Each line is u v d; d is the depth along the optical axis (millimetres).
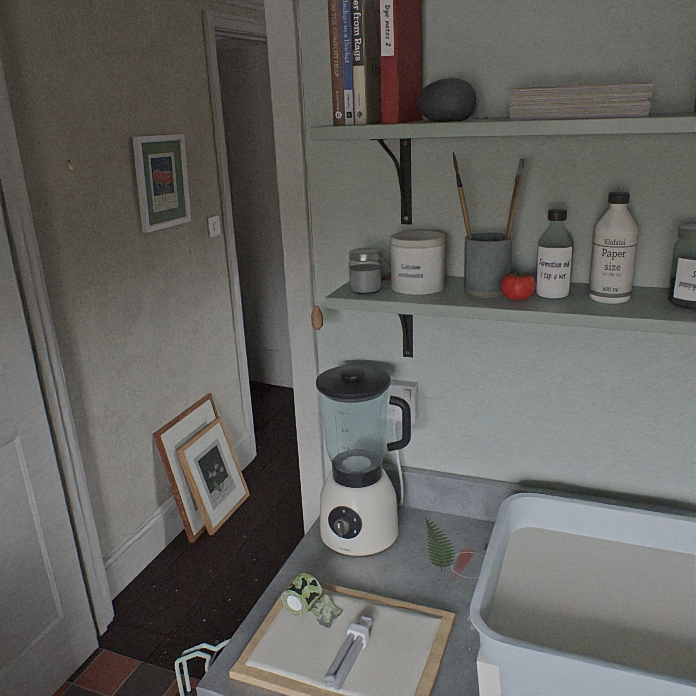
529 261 1262
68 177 2077
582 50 1110
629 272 1088
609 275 1089
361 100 1081
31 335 1880
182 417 2742
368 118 1101
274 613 1195
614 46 1091
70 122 2063
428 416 1454
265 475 3211
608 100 962
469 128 1010
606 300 1105
